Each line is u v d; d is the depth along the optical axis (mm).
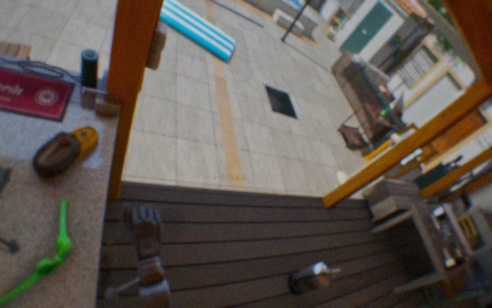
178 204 1935
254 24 5048
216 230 1992
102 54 2336
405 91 7002
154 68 929
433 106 6280
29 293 551
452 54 5722
